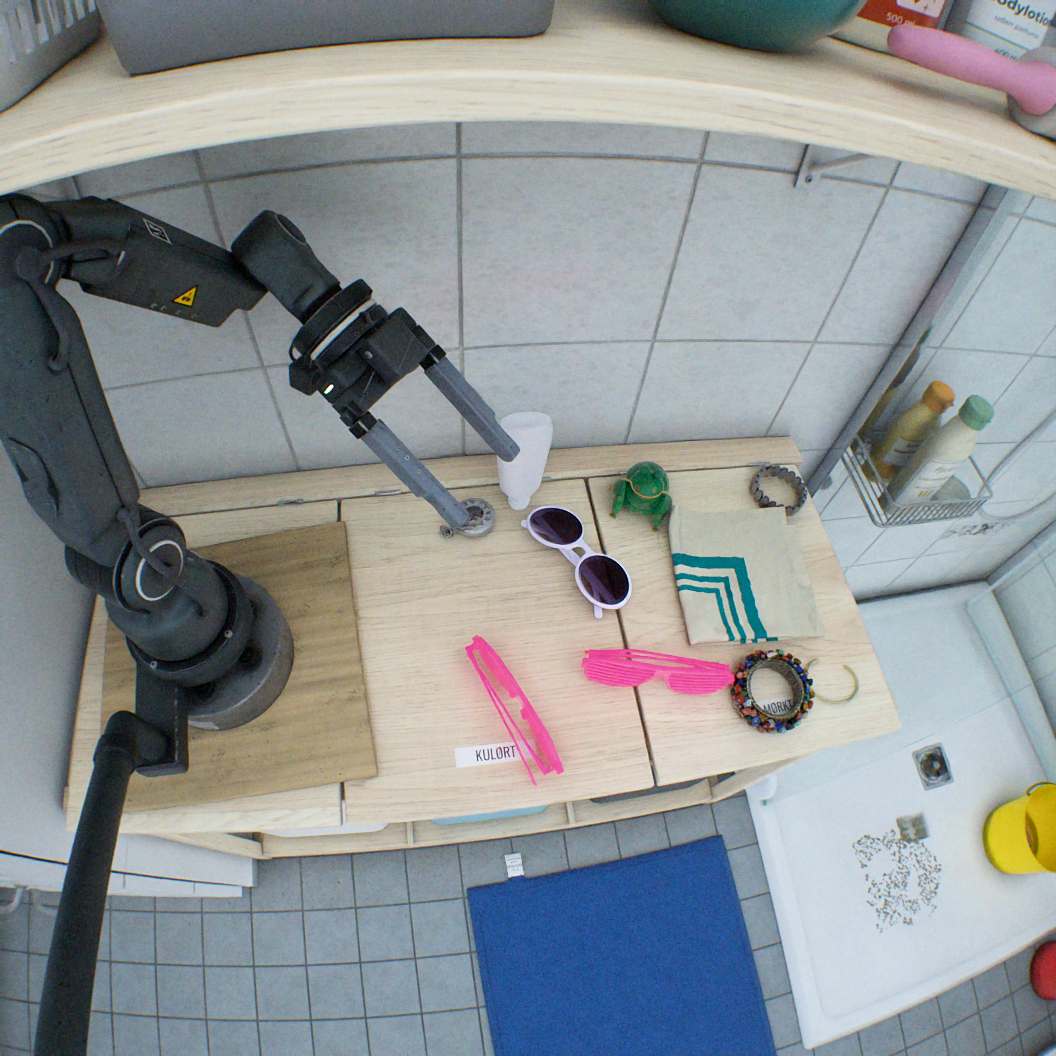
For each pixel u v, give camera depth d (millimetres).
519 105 192
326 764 520
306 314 400
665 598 642
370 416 417
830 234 517
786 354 653
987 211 475
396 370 400
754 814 1108
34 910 898
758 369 670
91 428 292
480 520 663
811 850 1068
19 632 477
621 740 559
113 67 201
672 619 629
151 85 180
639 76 188
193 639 442
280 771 513
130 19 165
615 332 600
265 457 678
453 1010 906
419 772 532
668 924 996
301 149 395
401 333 404
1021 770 1151
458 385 464
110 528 338
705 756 553
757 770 894
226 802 502
